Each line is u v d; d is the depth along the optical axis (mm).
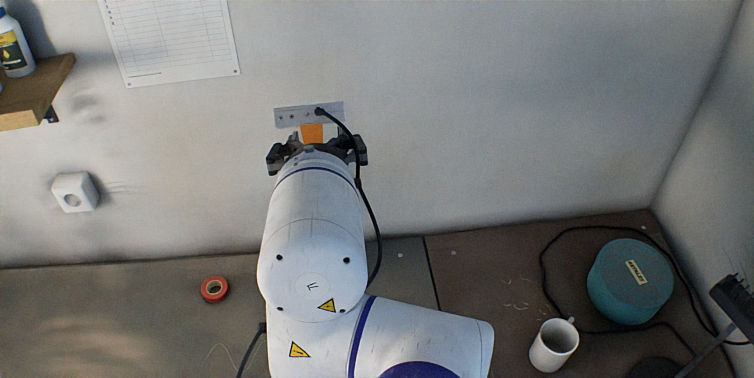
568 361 945
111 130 871
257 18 759
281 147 698
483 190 1123
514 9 800
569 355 876
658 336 970
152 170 957
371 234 1187
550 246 1153
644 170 1148
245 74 831
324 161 550
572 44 862
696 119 1029
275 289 426
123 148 906
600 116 1000
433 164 1043
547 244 1150
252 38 783
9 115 609
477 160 1050
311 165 536
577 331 993
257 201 1059
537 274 1098
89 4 689
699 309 1009
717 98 946
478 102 937
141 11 714
